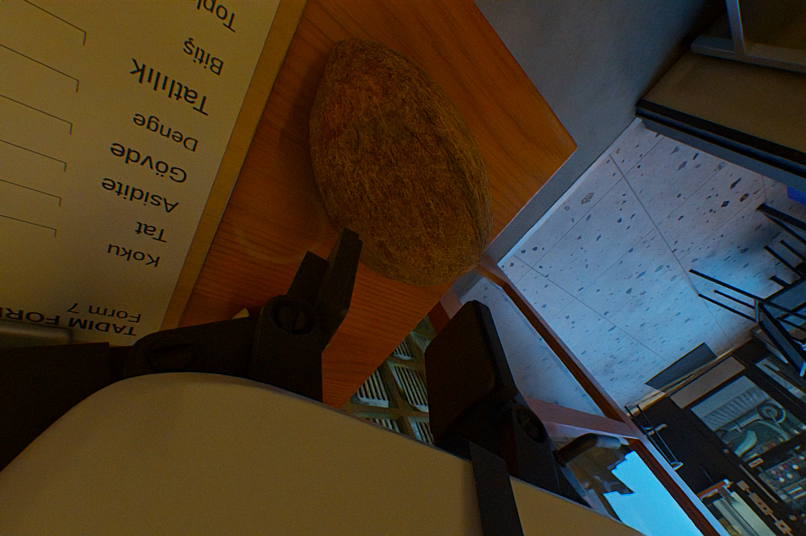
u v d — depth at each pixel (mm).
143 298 250
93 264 223
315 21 184
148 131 187
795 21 1100
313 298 85
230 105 192
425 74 172
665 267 2377
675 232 2129
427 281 206
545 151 288
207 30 169
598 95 1321
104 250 220
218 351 61
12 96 162
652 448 1013
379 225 172
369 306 340
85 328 251
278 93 200
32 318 233
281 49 184
